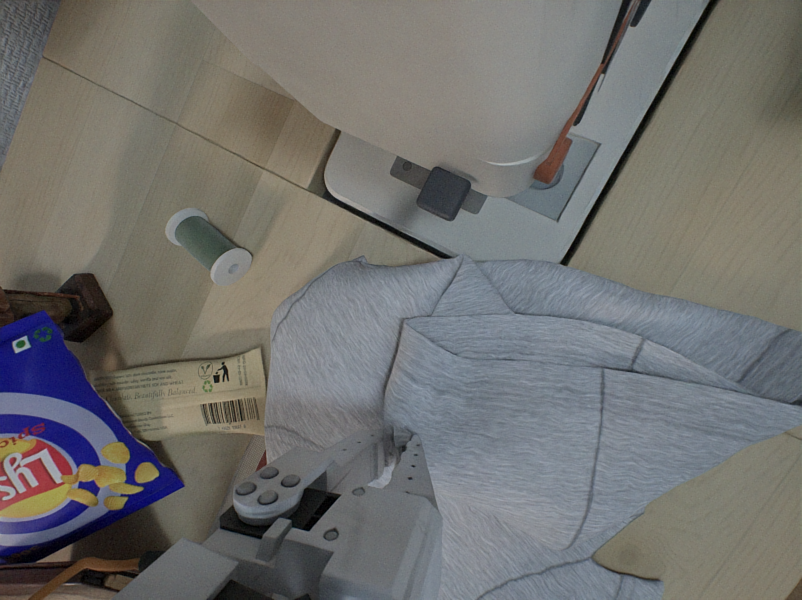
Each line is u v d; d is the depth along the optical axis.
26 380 0.231
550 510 0.182
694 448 0.177
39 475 0.241
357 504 0.121
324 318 0.211
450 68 0.074
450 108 0.091
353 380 0.206
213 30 0.286
